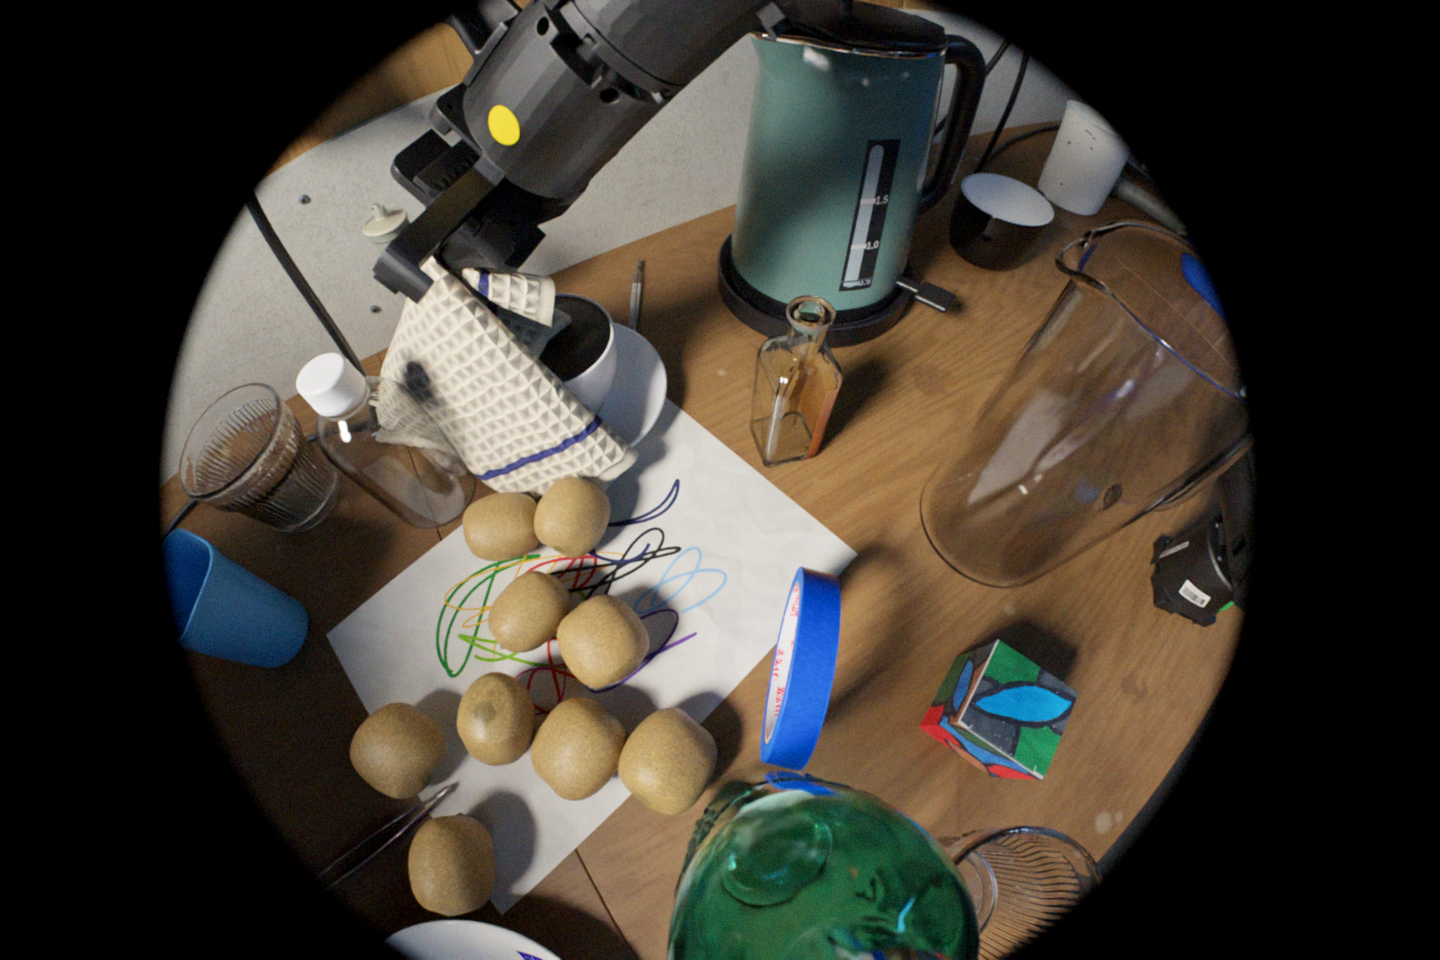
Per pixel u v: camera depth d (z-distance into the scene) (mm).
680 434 364
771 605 301
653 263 461
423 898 188
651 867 235
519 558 318
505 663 285
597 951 215
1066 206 517
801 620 201
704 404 377
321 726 265
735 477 345
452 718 270
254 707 268
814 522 328
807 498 337
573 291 444
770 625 295
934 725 246
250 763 250
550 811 247
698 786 227
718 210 505
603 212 438
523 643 257
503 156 153
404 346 269
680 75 131
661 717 241
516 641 256
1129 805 235
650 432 365
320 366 225
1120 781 243
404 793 228
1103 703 266
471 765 258
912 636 291
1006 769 227
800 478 344
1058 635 288
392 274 136
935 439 359
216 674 276
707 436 363
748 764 259
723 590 306
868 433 362
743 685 279
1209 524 259
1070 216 516
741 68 390
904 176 299
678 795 220
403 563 317
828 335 389
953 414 370
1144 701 264
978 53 287
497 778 255
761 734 252
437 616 299
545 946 215
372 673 281
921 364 395
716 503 335
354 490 345
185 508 331
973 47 283
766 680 280
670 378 391
